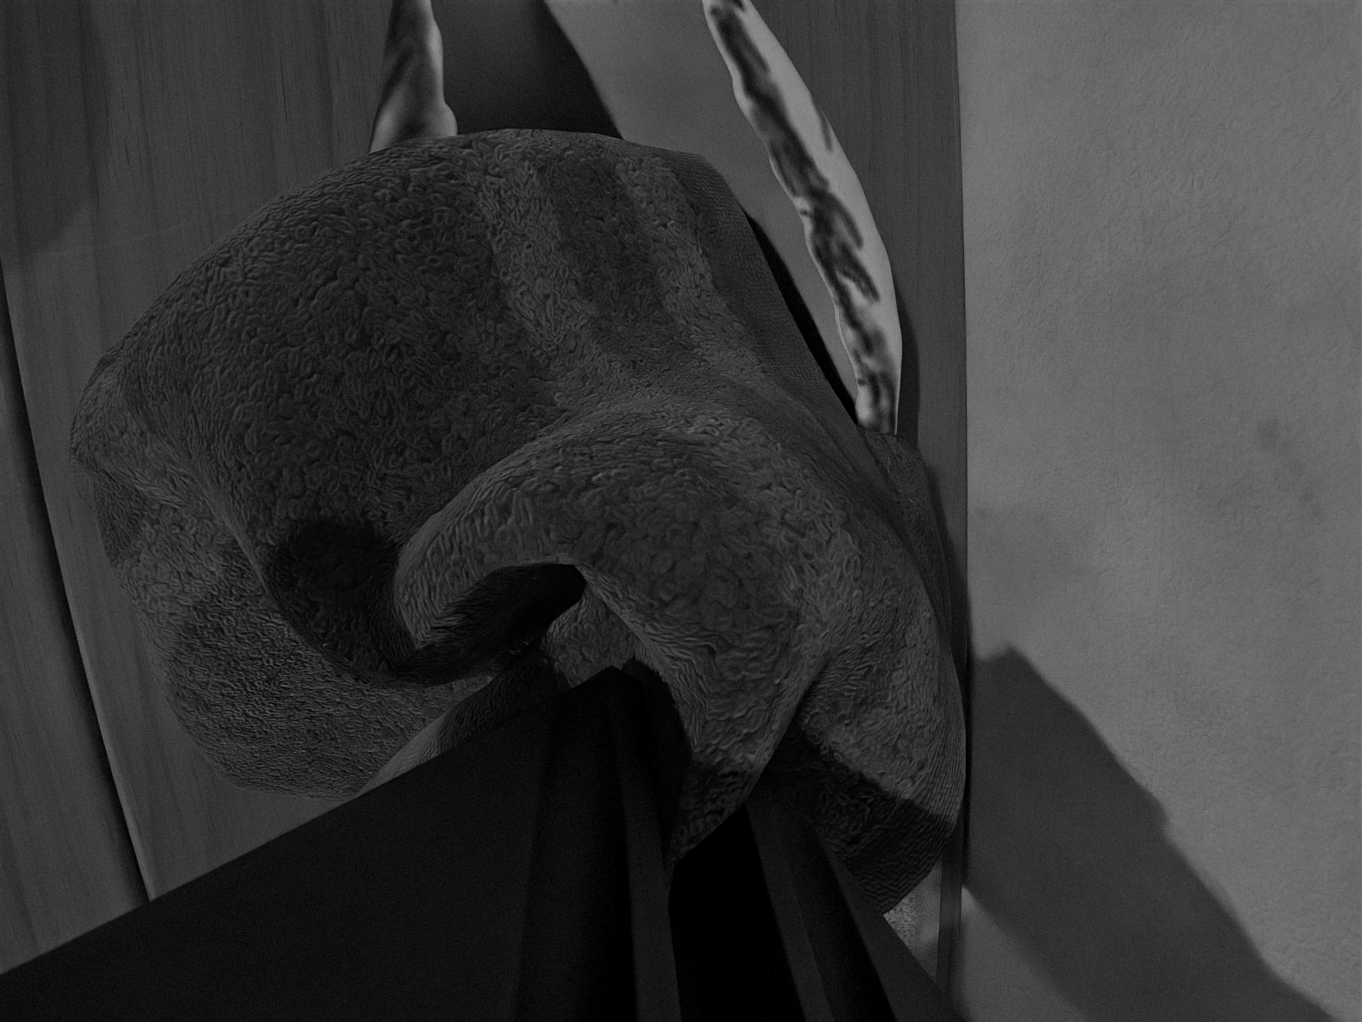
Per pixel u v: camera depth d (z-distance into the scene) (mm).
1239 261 110
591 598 75
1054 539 163
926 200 172
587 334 92
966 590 194
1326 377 99
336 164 138
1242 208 108
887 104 166
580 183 92
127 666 142
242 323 68
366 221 74
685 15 100
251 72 132
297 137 136
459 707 85
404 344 75
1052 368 157
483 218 82
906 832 77
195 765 149
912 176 171
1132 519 139
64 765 141
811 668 61
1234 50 105
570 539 54
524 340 86
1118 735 148
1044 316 158
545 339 88
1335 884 103
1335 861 103
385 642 67
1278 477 108
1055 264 152
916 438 182
